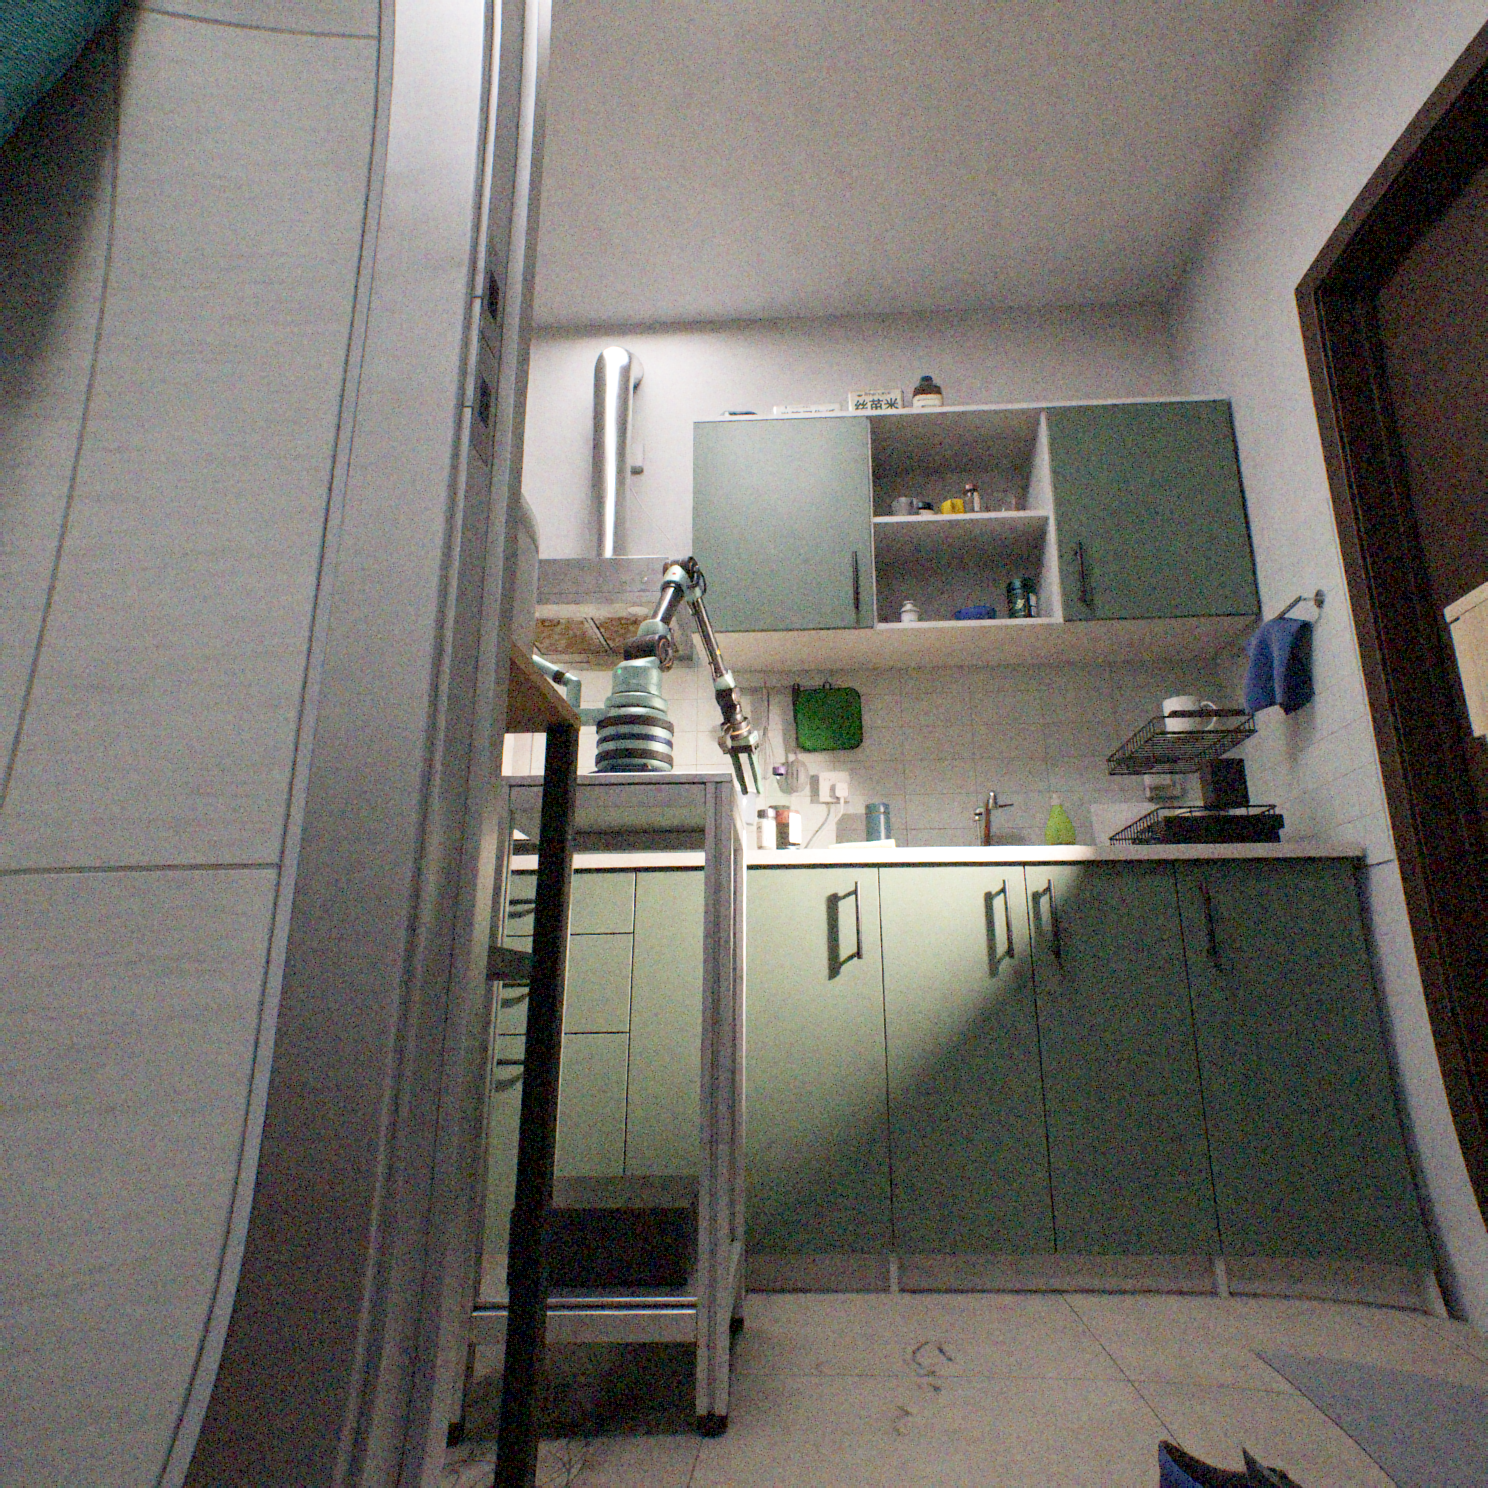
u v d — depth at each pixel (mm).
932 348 3071
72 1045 524
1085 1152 1874
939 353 3065
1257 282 2443
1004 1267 1870
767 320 3132
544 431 3060
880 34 2243
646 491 2984
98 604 597
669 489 2982
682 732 2759
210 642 586
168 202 678
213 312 653
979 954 1986
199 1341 483
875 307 3093
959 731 2718
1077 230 2800
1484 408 1786
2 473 624
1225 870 2008
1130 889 2007
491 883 605
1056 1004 1952
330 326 645
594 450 2795
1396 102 1930
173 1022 525
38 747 573
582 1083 1956
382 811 542
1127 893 2005
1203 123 2482
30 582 603
